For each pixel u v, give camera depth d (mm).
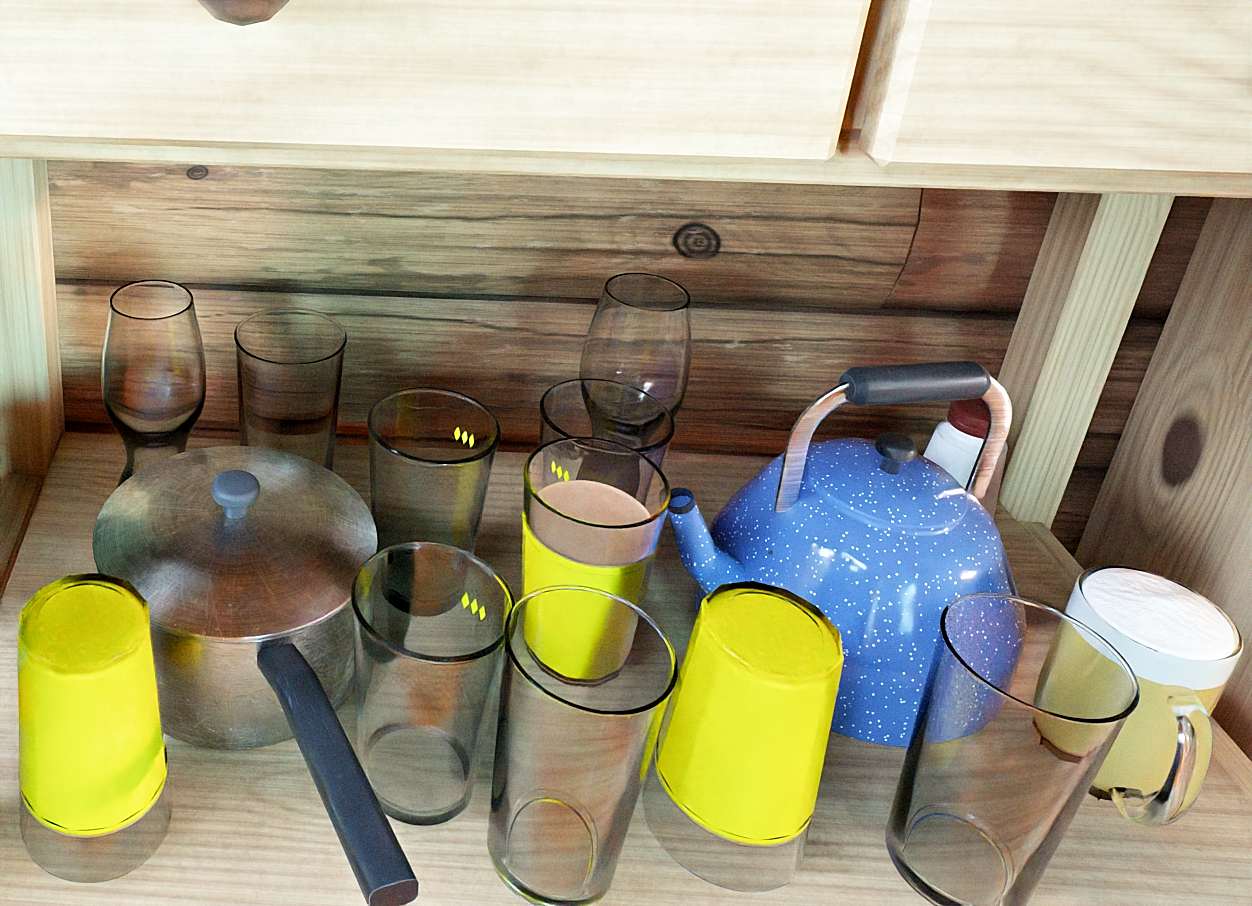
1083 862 630
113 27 368
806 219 910
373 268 960
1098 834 646
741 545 752
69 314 996
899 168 374
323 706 600
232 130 380
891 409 971
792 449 710
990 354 953
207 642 655
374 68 368
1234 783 677
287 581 677
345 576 690
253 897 608
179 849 633
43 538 867
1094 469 1015
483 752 693
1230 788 674
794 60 358
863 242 914
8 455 967
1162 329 948
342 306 985
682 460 963
